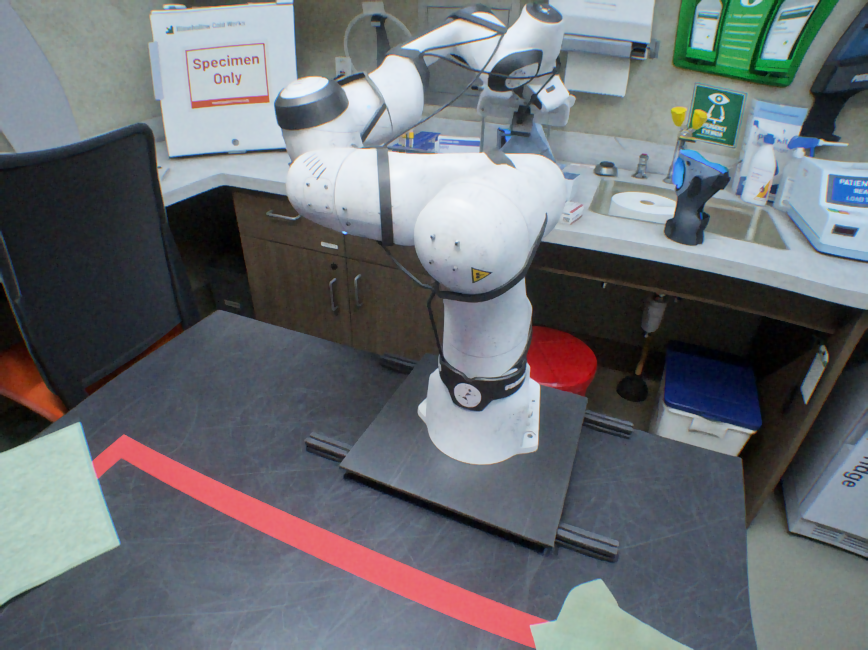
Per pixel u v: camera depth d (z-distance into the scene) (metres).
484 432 0.646
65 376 1.003
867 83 1.220
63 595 0.497
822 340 1.154
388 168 0.549
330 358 0.904
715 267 1.056
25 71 1.337
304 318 1.688
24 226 0.855
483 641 0.492
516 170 0.508
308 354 0.912
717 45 1.361
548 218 0.530
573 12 1.318
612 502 0.649
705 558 0.572
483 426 0.642
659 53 1.467
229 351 0.912
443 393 0.658
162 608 0.494
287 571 0.552
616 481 0.680
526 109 1.005
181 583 0.525
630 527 0.616
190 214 2.155
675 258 1.082
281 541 0.585
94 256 1.029
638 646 0.467
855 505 1.239
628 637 0.475
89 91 1.536
